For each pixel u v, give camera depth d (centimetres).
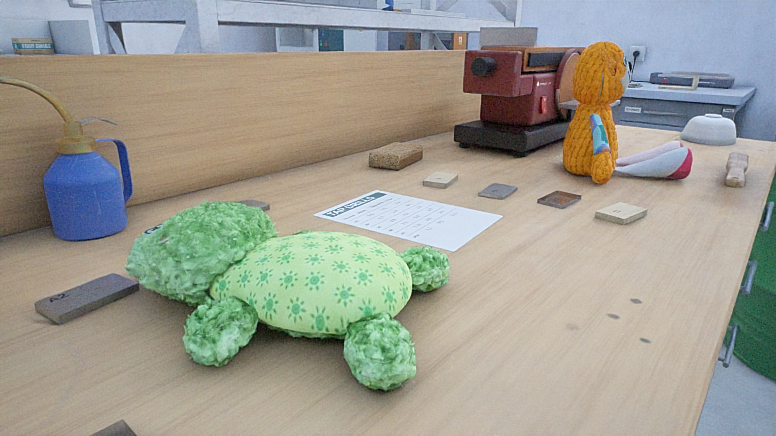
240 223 42.6
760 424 157.9
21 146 57.9
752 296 184.2
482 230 62.7
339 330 36.2
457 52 124.8
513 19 152.3
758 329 181.6
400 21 110.8
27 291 46.3
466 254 55.7
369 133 105.4
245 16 80.7
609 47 84.0
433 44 174.7
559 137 114.1
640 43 311.7
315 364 36.6
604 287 48.7
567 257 55.4
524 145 100.5
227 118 78.1
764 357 180.6
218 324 35.4
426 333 40.7
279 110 85.7
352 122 100.6
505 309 44.5
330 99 94.4
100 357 37.0
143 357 37.1
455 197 75.8
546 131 107.2
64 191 55.3
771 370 178.9
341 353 37.9
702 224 66.2
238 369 35.9
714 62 290.7
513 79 96.8
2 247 55.6
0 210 57.6
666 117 253.0
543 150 109.4
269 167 86.7
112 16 90.3
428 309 44.3
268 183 81.5
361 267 38.3
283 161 88.8
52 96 53.7
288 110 87.2
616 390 34.4
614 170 88.5
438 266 45.8
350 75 97.2
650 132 133.4
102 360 36.6
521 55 96.3
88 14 341.4
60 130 60.6
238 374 35.4
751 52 279.0
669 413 32.3
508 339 40.0
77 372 35.3
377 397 33.3
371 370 32.0
